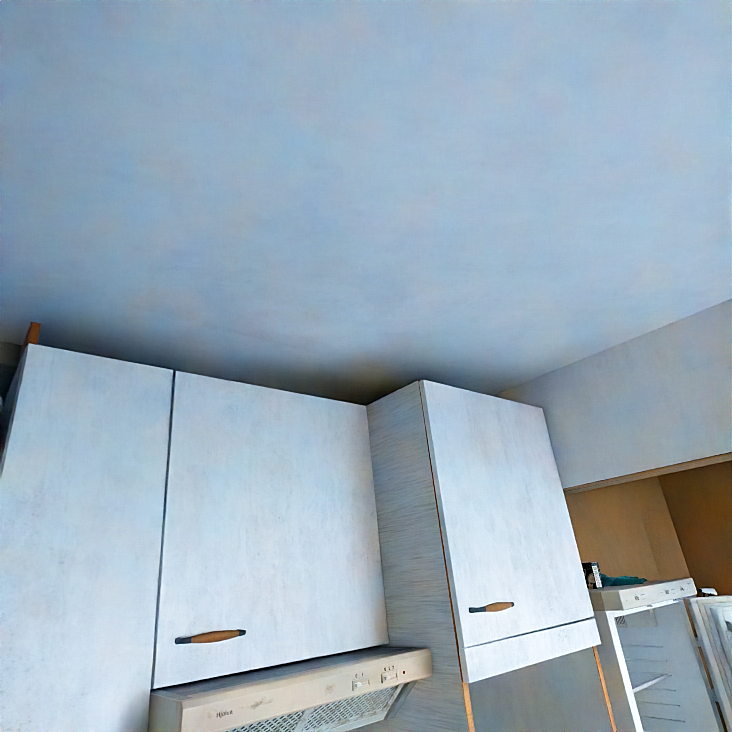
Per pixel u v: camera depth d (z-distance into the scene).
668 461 1.421
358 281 1.136
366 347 1.453
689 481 3.495
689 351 1.434
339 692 1.004
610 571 2.763
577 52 0.677
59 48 0.612
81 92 0.666
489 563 1.274
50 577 0.896
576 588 1.474
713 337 1.393
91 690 0.874
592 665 1.443
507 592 1.277
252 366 1.502
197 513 1.103
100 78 0.651
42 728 0.816
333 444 1.416
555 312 1.360
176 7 0.582
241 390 1.290
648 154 0.860
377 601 1.315
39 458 0.953
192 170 0.803
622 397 1.556
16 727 0.797
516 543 1.374
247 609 1.095
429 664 1.166
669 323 1.489
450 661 1.138
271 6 0.590
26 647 0.840
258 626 1.096
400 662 1.116
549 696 1.521
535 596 1.341
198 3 0.580
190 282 1.082
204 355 1.407
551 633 1.327
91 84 0.657
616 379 1.581
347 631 1.228
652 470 1.452
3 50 0.608
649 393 1.496
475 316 1.340
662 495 3.589
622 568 2.856
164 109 0.700
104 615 0.926
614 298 1.318
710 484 3.395
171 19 0.593
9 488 0.906
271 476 1.253
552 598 1.384
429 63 0.673
